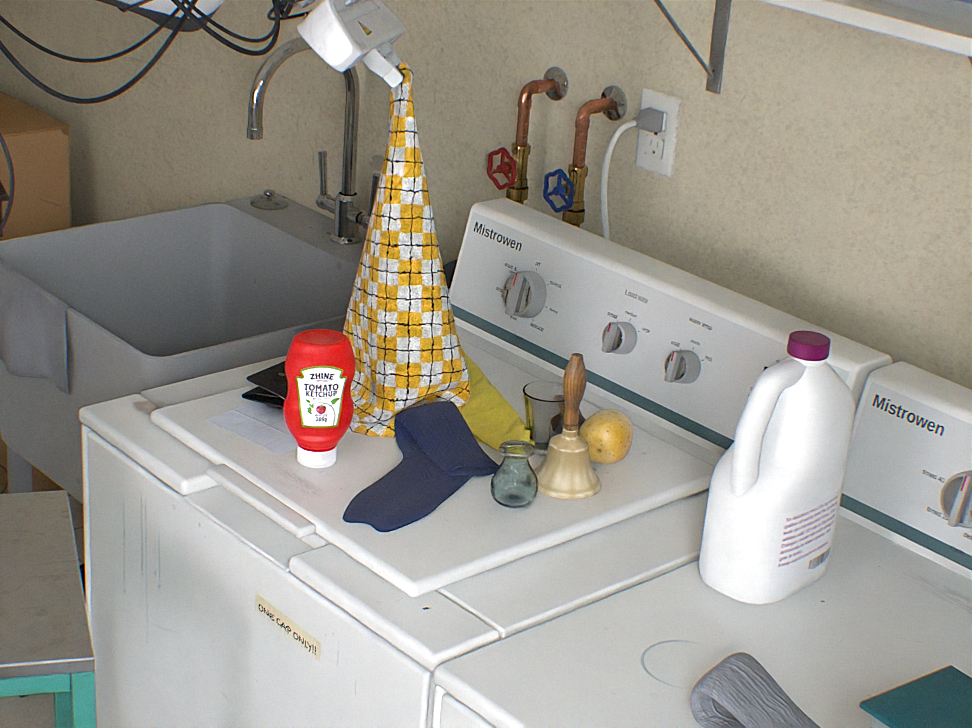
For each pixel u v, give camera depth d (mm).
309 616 1856
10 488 2987
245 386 2197
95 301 3001
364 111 2950
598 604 1807
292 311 3010
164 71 3403
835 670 1720
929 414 1947
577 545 1920
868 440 2004
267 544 1908
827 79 2214
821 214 2268
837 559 1931
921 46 2097
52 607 1842
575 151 2489
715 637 1763
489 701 1632
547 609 1791
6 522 2002
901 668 1730
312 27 1930
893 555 1948
